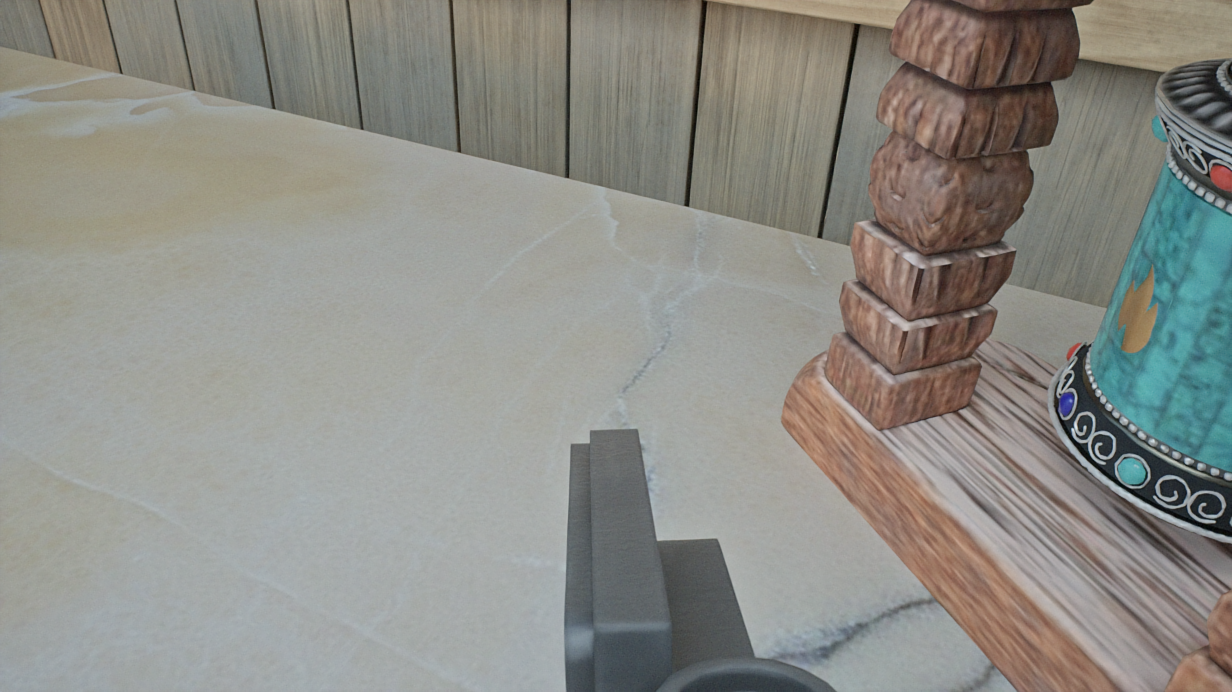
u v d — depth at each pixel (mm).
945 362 262
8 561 247
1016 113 219
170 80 1059
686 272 403
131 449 288
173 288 374
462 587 247
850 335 273
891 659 232
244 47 979
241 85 1009
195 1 979
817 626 240
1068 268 698
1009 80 211
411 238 421
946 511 239
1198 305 198
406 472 285
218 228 422
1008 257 245
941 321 249
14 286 370
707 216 454
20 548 251
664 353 348
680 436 306
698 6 731
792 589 251
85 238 408
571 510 77
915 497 250
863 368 264
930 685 226
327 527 263
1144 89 616
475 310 369
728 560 259
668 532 267
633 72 785
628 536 69
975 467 253
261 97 1004
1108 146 644
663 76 774
